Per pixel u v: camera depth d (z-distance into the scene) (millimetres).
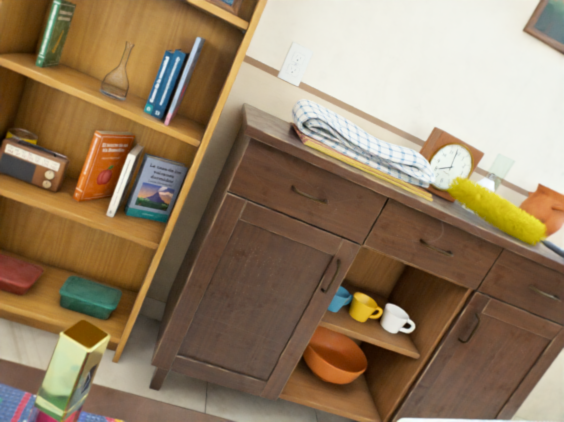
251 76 1401
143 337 1534
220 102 1149
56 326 1364
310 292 1244
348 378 1464
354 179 1117
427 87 1475
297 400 1383
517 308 1337
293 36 1375
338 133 1222
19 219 1458
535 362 1421
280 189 1126
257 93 1420
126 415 308
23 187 1237
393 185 1189
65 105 1357
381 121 1496
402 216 1189
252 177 1107
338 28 1382
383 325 1459
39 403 212
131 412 312
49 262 1518
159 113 1219
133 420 307
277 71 1404
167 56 1181
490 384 1433
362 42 1404
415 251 1230
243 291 1219
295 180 1122
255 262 1194
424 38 1422
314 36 1382
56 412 210
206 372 1286
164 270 1588
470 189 1243
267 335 1275
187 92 1384
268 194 1126
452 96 1495
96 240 1511
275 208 1141
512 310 1336
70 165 1418
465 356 1383
